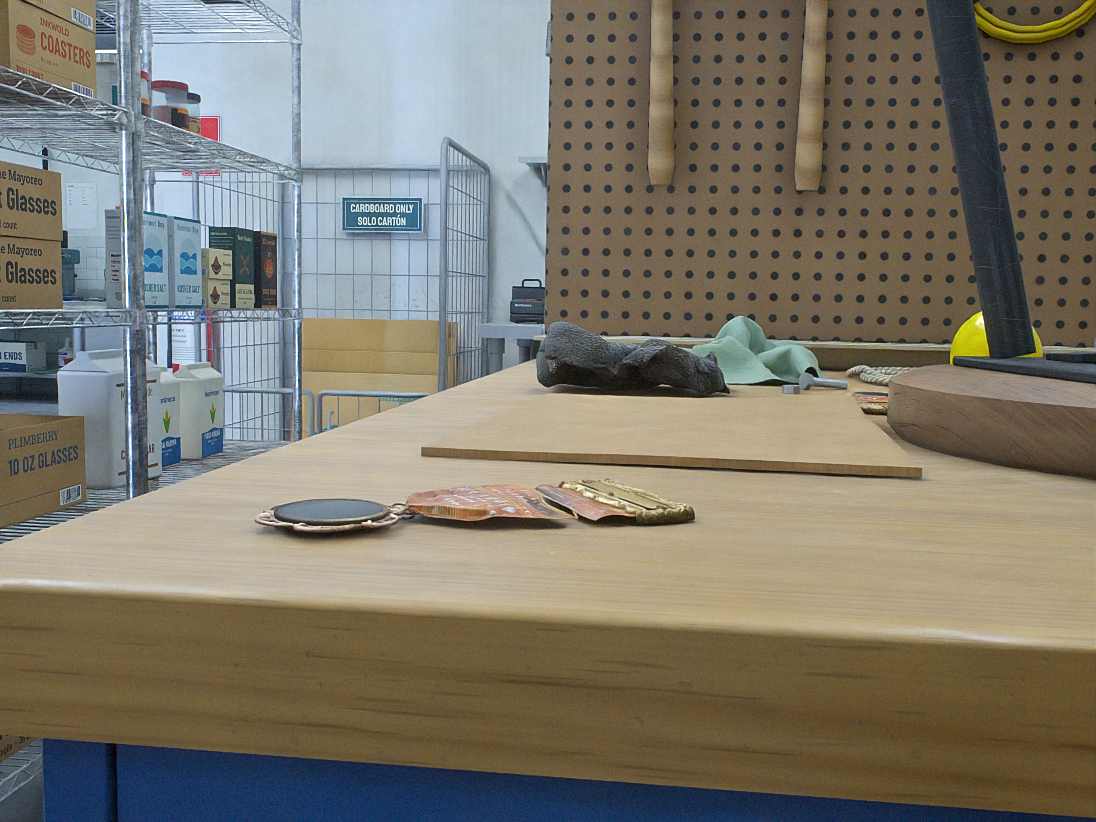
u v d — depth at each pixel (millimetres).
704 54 1262
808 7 1205
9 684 254
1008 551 303
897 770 229
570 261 1306
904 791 229
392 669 241
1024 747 225
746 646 230
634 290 1300
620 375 794
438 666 240
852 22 1237
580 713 237
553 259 1308
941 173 1241
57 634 251
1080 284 1234
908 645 226
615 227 1295
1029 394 462
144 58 2955
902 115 1240
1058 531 333
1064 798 225
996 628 229
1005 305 597
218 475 405
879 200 1253
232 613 245
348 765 266
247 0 2560
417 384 3824
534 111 3827
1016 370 555
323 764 267
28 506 1908
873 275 1262
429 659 240
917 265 1255
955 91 606
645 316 1301
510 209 3873
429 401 720
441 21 3836
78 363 2205
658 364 795
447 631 239
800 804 253
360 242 3956
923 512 360
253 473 411
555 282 1311
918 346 1143
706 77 1264
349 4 3872
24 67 1771
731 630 231
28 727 254
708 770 234
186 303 2376
